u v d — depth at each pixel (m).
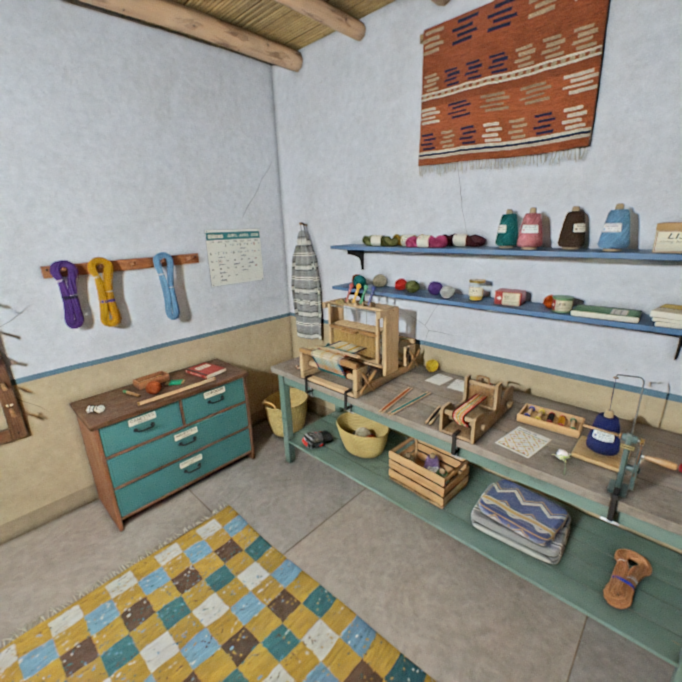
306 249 2.978
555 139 1.687
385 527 2.203
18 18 1.832
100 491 2.390
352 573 1.922
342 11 2.106
